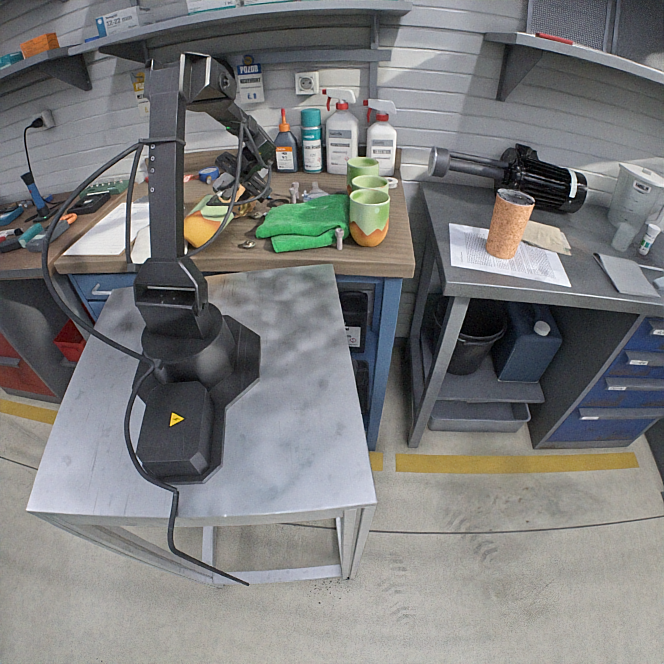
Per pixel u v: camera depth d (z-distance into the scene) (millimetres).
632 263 790
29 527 1093
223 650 881
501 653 847
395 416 1496
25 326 1239
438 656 864
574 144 951
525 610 933
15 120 975
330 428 462
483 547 1102
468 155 942
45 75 864
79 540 1089
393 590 1022
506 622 915
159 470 388
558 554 1050
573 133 927
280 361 542
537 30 688
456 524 1168
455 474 1304
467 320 1449
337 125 943
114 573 1022
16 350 1208
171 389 440
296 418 473
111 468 414
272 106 990
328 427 463
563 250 838
